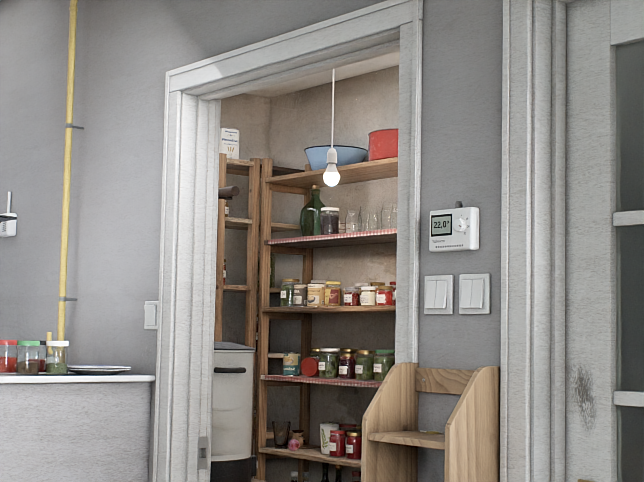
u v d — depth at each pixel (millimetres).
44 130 3837
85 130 3599
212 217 3189
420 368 2323
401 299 2380
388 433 2242
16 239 3954
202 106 3173
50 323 3700
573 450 2116
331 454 4939
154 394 3159
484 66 2257
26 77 3981
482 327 2213
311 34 2687
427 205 2357
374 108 5287
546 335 2130
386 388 2281
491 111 2233
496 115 2222
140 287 3261
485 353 2202
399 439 2171
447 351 2282
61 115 3742
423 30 2403
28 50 3984
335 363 5021
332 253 5455
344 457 4942
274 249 5422
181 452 3084
